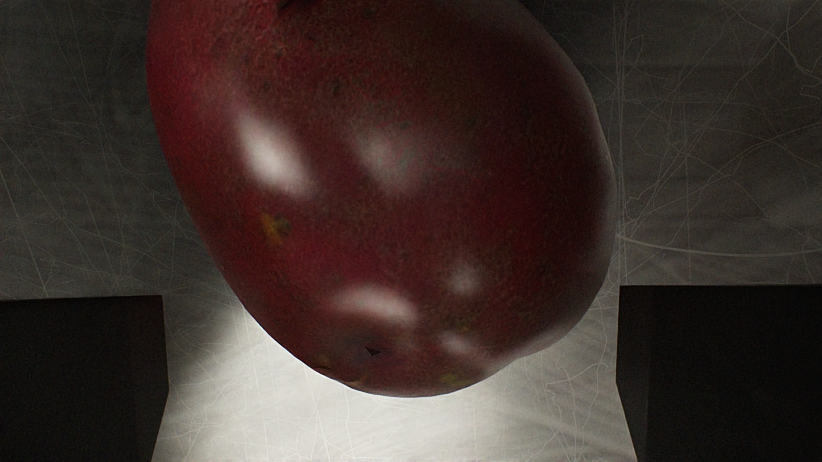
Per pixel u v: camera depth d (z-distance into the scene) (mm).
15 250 263
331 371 180
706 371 93
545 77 166
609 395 256
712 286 91
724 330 89
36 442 86
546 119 163
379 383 178
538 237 161
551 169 162
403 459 277
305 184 157
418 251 157
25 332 84
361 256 158
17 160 249
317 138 156
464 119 156
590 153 170
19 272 266
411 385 176
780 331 80
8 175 252
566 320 179
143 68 231
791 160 218
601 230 174
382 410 270
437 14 159
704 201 226
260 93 157
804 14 202
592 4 208
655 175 224
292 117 156
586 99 175
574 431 263
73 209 254
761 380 83
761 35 206
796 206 223
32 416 85
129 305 105
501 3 169
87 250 259
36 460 86
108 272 262
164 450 290
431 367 170
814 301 75
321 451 281
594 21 210
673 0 205
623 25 209
